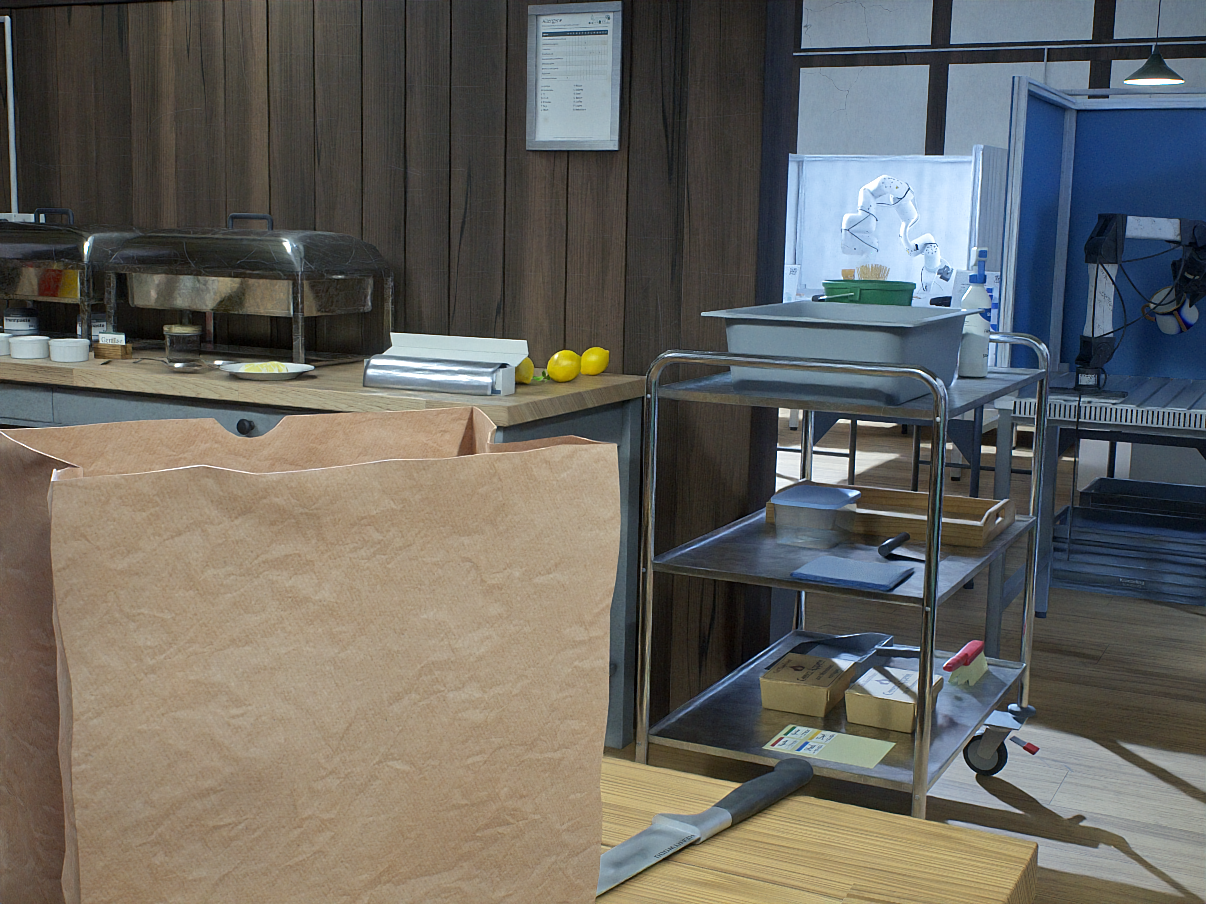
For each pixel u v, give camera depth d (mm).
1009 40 10648
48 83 4257
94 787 613
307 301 3487
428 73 3705
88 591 601
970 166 8314
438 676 685
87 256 3708
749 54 3292
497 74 3620
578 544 715
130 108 4143
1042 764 3503
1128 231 3944
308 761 656
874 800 3262
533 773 716
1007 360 4000
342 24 3798
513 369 3075
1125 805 3268
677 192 3451
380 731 676
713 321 3406
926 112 10966
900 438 8683
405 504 664
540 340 3658
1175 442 4808
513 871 722
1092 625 4727
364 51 3779
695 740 2870
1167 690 4084
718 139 3347
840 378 2685
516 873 723
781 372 2732
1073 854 3008
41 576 688
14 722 721
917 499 3406
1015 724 3360
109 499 597
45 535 687
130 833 625
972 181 7074
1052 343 4694
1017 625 4706
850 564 2841
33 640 698
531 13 3545
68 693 611
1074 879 2894
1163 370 4592
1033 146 4206
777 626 3914
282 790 651
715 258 3385
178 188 4097
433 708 688
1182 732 3748
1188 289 4089
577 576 718
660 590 3596
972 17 10741
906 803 3250
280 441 794
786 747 2836
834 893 1062
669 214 3467
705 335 3419
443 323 3774
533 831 722
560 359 3277
